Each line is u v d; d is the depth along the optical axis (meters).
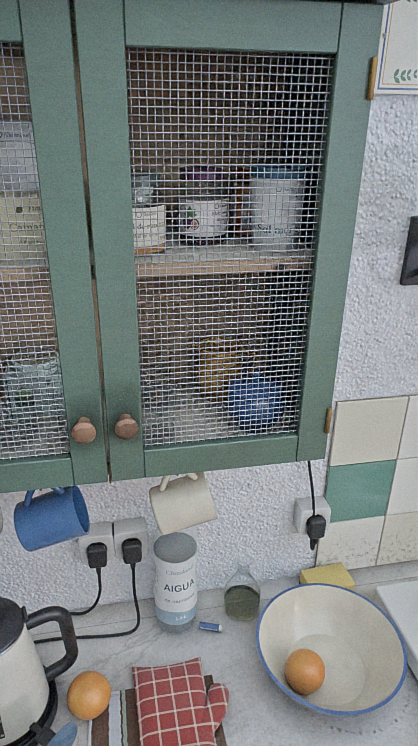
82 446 0.707
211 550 1.170
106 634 1.098
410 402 1.085
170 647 1.081
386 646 1.030
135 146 0.785
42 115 0.536
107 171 0.569
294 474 1.123
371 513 1.199
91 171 0.566
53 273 0.604
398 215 0.920
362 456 1.122
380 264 0.953
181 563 1.022
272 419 0.759
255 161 0.827
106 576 1.143
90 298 0.624
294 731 0.940
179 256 0.633
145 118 0.772
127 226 0.597
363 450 1.116
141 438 0.719
